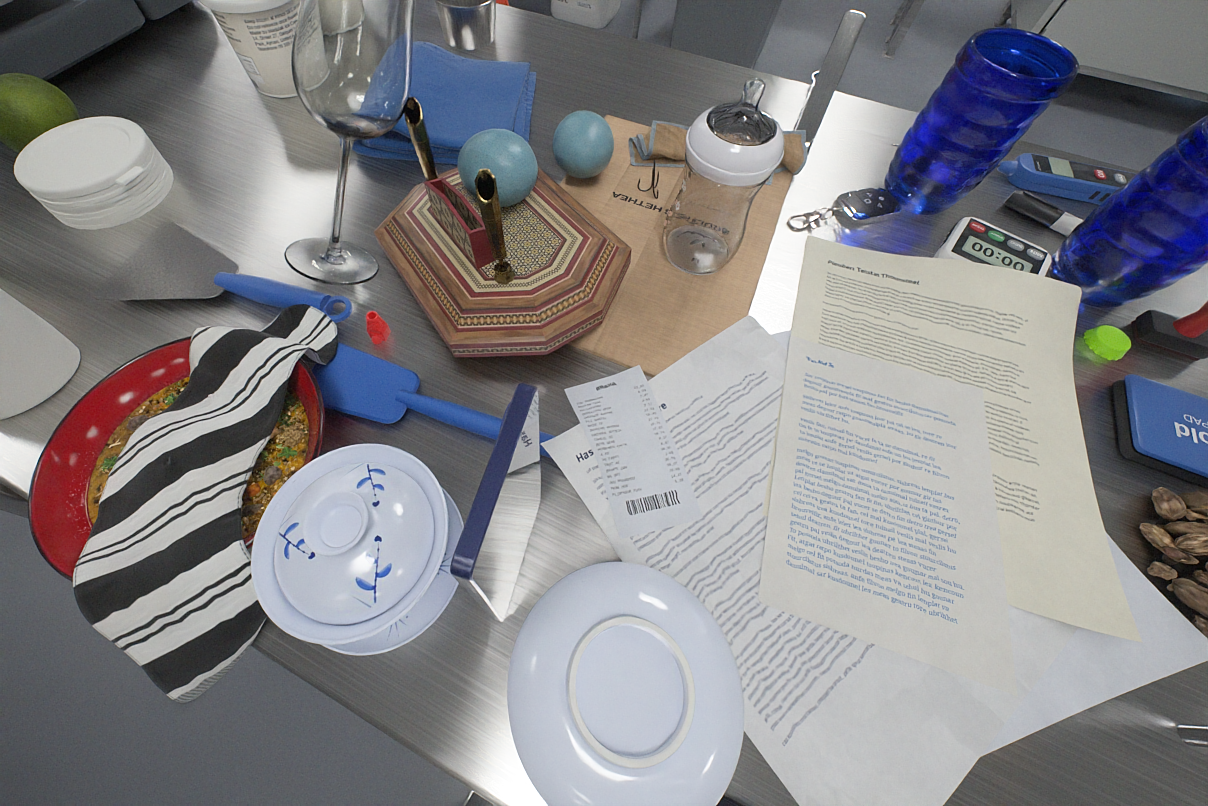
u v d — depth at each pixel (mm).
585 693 217
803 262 466
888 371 405
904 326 429
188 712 1001
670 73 628
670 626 232
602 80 617
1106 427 384
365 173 522
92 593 263
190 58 628
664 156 521
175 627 273
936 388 398
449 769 273
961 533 339
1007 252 450
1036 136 2023
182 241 455
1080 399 397
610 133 478
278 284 419
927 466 364
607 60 641
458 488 352
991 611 315
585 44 660
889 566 327
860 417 383
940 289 444
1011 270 433
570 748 208
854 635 307
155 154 488
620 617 226
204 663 282
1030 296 426
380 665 296
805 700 290
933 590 321
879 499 350
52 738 976
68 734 980
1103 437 380
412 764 965
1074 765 277
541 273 383
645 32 2398
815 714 287
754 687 291
